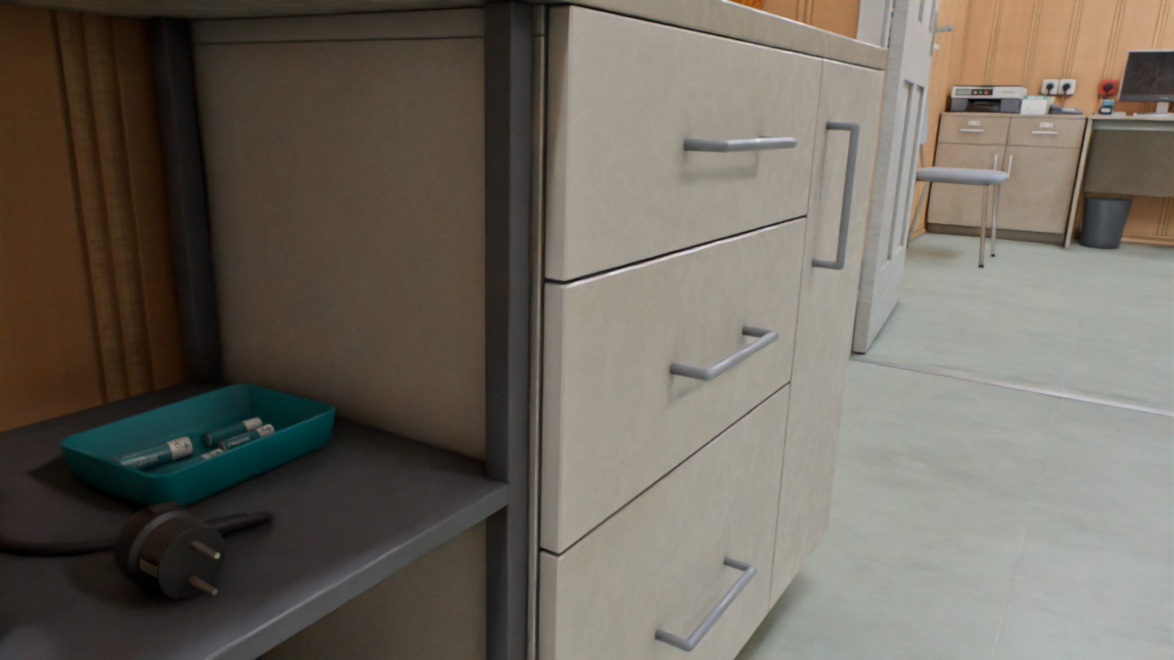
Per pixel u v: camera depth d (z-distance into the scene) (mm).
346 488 558
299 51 629
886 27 2269
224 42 674
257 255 708
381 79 590
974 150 5089
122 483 520
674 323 694
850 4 2280
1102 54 5025
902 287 3614
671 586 785
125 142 706
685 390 737
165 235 747
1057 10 5101
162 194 738
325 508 530
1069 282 3830
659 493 726
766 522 1012
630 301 622
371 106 601
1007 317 3115
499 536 586
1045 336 2855
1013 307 3285
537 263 549
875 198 2451
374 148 608
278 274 698
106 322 715
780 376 964
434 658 692
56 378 688
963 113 5080
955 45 5228
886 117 2389
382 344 647
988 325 2986
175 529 421
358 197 627
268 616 418
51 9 644
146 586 427
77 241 684
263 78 657
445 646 681
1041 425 2017
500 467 572
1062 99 5181
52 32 645
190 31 693
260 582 447
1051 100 5004
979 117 5038
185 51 688
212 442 607
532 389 574
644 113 593
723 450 844
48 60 645
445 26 550
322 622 768
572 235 540
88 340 705
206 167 720
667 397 707
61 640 396
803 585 1301
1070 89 5110
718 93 692
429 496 550
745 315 833
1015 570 1364
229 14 632
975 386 2298
